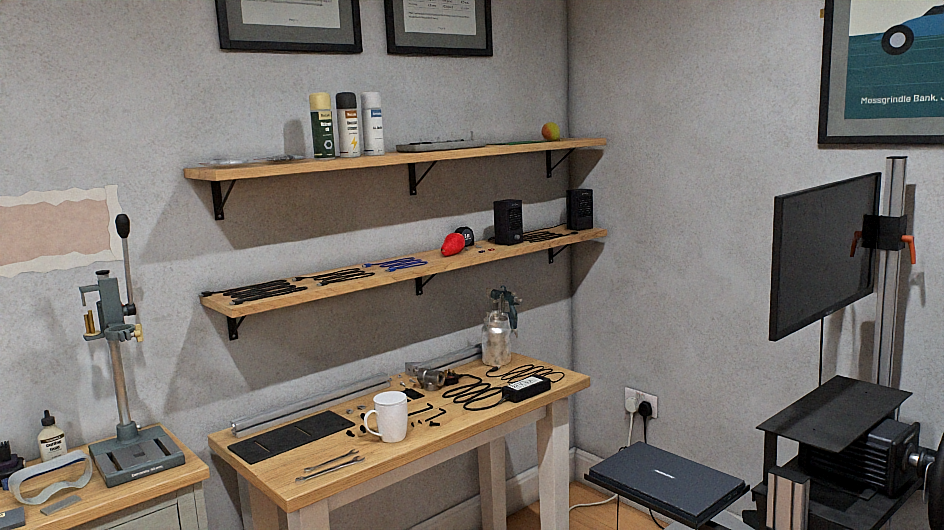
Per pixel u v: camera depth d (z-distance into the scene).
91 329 1.607
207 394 1.965
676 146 2.434
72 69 1.656
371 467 1.718
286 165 1.798
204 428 1.971
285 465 1.739
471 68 2.431
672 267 2.527
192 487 1.621
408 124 2.290
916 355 1.967
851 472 1.701
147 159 1.787
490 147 2.243
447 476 2.594
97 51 1.685
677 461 1.910
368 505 2.375
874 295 2.025
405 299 2.370
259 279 2.023
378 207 2.255
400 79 2.249
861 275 1.839
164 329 1.867
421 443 1.823
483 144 2.273
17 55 1.583
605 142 2.603
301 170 1.827
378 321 2.309
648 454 1.956
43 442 1.653
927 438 1.980
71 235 1.697
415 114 2.304
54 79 1.635
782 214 1.514
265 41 1.930
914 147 1.887
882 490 1.672
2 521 1.412
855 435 1.625
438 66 2.340
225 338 1.979
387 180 2.264
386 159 1.992
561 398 2.154
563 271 2.872
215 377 1.974
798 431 1.659
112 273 1.767
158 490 1.556
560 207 2.813
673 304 2.550
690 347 2.525
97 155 1.712
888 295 1.901
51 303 1.687
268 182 2.004
